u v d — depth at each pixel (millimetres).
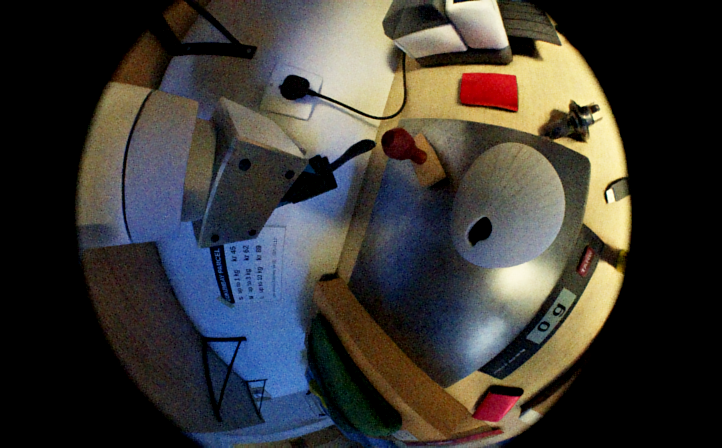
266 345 382
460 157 132
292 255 308
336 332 250
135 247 70
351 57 198
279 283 314
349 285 272
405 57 199
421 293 159
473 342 95
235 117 55
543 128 67
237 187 66
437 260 150
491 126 100
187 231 171
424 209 168
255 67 137
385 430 68
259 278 281
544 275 57
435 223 156
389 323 190
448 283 135
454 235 95
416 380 144
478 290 108
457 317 119
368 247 239
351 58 199
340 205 323
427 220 164
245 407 202
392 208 206
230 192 64
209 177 52
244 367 374
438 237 151
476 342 93
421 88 202
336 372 175
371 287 227
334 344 231
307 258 332
